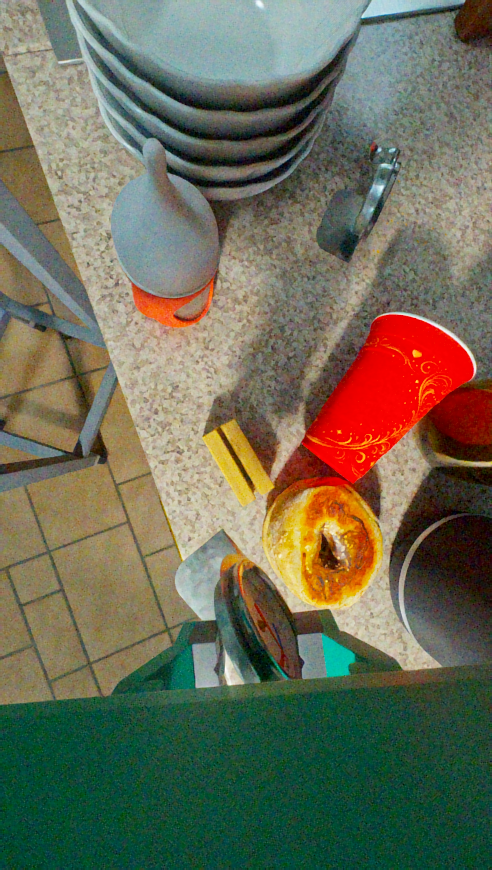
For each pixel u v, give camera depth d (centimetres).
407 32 27.9
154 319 23.6
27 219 37.2
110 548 106.8
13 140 107.0
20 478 57.6
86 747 5.8
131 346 23.3
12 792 5.1
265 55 18.5
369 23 27.3
